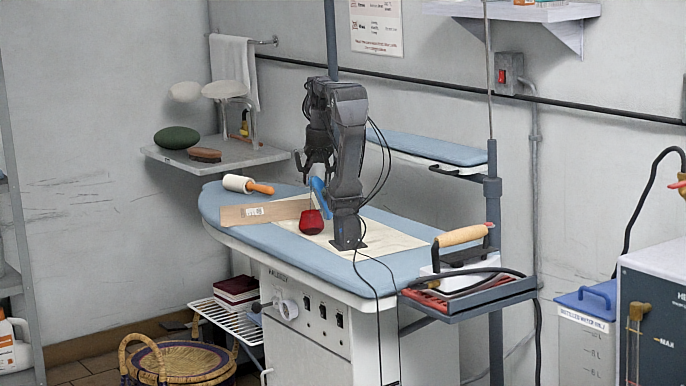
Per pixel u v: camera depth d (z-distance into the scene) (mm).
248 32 4200
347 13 3575
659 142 2539
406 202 3489
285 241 2789
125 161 4390
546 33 2793
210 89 3926
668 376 2060
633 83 2573
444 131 3244
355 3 3516
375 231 2825
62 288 4340
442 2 2915
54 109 4183
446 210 3311
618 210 2693
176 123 4485
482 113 3075
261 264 2968
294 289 2828
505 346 3188
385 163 3551
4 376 3965
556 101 2757
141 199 4461
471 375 3362
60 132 4214
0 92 3640
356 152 2571
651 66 2516
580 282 2860
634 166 2620
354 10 3528
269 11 4025
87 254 4373
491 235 2745
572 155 2796
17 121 4111
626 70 2584
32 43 4088
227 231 2976
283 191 3307
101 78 4266
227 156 4017
